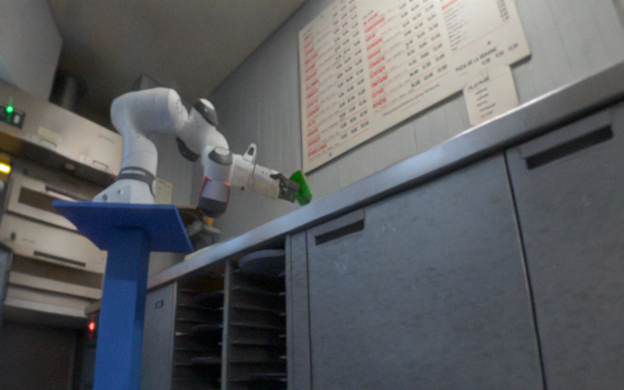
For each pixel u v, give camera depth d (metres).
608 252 0.445
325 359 0.783
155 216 0.909
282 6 2.419
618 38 1.015
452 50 1.512
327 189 1.920
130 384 0.862
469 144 0.616
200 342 1.385
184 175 3.050
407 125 1.630
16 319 2.485
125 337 0.883
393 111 1.688
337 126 1.939
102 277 2.384
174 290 1.354
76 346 2.911
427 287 0.647
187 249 1.153
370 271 0.742
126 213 0.887
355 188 0.786
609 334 0.425
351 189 0.793
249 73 2.749
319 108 2.072
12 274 1.935
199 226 2.724
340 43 2.046
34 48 2.116
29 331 2.732
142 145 1.038
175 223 0.954
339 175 1.876
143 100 1.073
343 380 0.739
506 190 0.574
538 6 1.265
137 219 0.923
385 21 1.827
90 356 1.983
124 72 2.883
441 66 1.540
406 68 1.677
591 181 0.478
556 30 1.202
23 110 1.970
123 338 0.882
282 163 2.243
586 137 0.510
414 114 1.613
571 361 0.458
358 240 0.779
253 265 1.070
